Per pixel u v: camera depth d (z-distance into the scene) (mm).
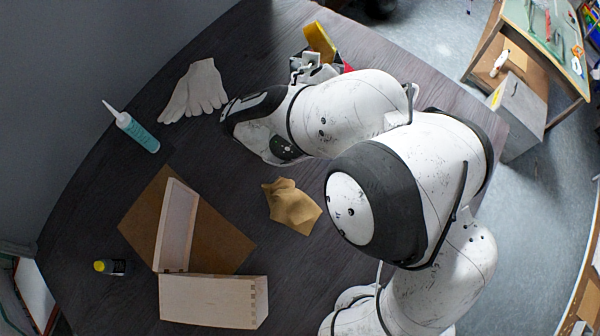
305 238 811
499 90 1585
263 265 790
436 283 233
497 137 891
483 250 220
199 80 980
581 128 1865
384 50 1024
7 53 386
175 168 897
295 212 810
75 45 627
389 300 310
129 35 803
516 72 1909
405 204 203
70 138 814
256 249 806
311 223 809
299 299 754
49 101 645
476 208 812
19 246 701
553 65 1193
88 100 808
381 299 342
